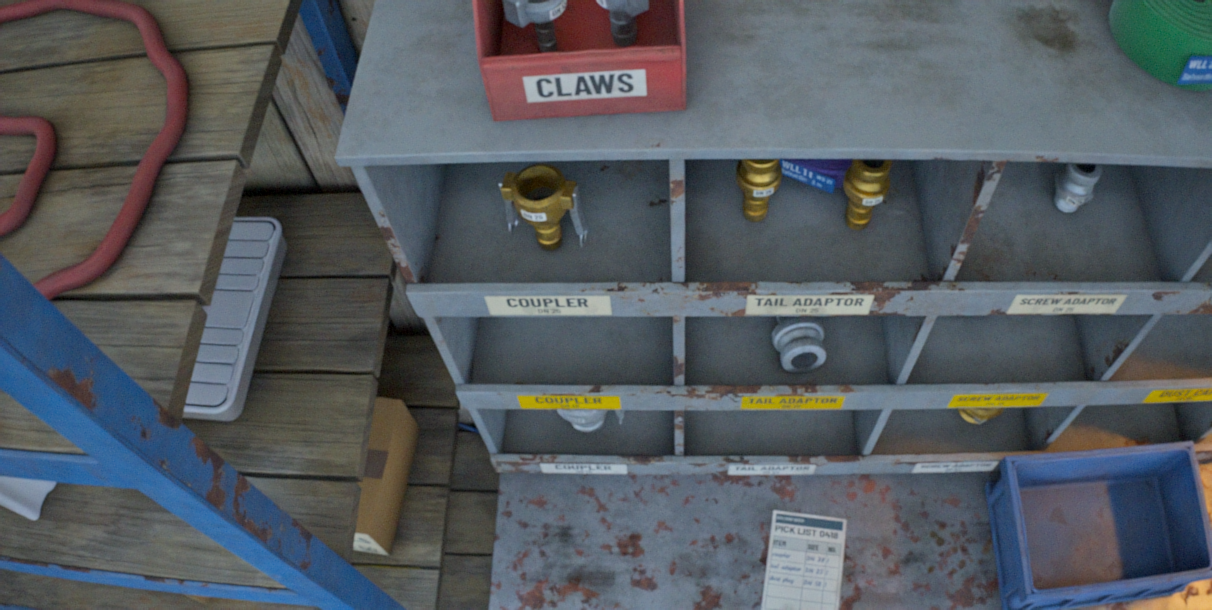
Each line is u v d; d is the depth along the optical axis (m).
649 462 1.281
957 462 1.248
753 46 0.748
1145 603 1.186
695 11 0.773
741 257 0.934
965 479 1.310
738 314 0.910
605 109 0.718
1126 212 0.925
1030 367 1.094
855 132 0.697
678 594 1.266
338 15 0.983
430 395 1.581
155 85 0.826
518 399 1.108
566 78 0.687
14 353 0.474
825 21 0.758
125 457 0.607
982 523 1.274
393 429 1.423
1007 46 0.732
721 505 1.324
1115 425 1.280
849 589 1.248
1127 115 0.689
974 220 0.775
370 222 1.248
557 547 1.313
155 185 0.764
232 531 0.757
